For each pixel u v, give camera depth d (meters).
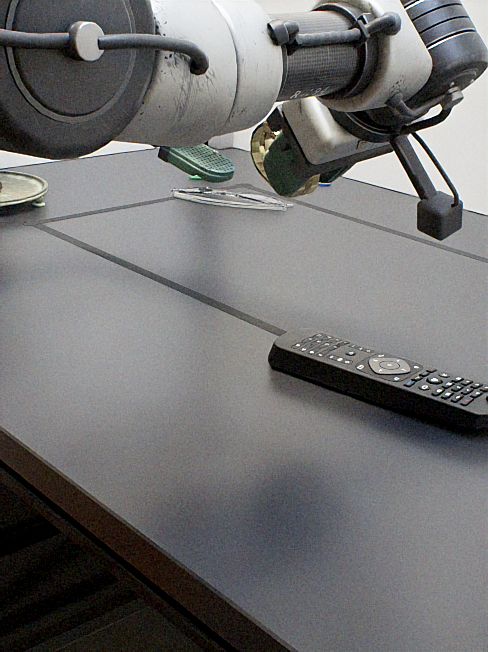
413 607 0.508
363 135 0.694
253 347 0.818
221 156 0.865
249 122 0.523
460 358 0.811
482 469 0.643
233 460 0.643
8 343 0.809
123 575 0.608
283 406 0.718
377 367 0.731
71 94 0.411
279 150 0.769
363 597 0.515
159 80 0.452
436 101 0.638
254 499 0.600
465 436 0.684
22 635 1.635
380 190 1.332
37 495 0.682
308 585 0.523
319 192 1.311
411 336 0.852
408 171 0.700
